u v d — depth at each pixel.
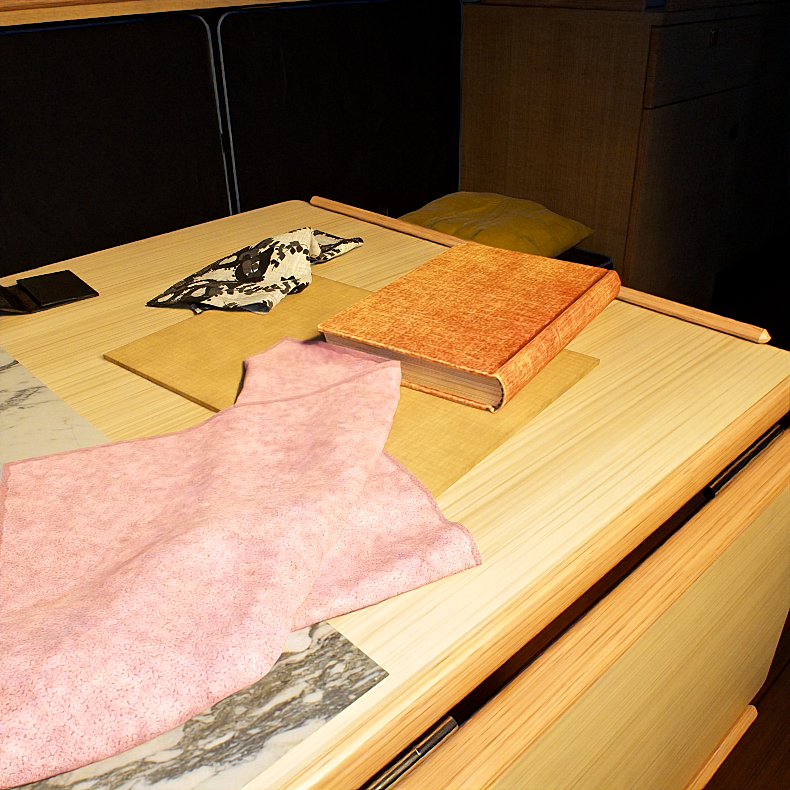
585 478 0.439
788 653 1.251
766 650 0.638
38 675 0.289
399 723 0.308
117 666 0.297
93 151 1.209
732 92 1.670
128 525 0.405
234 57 1.327
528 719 0.337
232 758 0.288
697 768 0.613
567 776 0.385
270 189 1.471
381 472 0.436
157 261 0.765
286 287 0.642
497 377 0.479
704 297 1.939
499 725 0.334
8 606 0.355
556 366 0.546
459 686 0.330
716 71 1.589
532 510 0.415
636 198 1.550
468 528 0.404
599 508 0.415
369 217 0.852
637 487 0.430
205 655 0.308
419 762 0.318
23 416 0.509
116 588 0.339
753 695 0.672
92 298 0.686
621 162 1.544
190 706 0.296
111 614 0.322
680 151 1.598
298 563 0.350
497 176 1.784
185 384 0.535
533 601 0.360
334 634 0.341
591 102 1.543
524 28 1.592
